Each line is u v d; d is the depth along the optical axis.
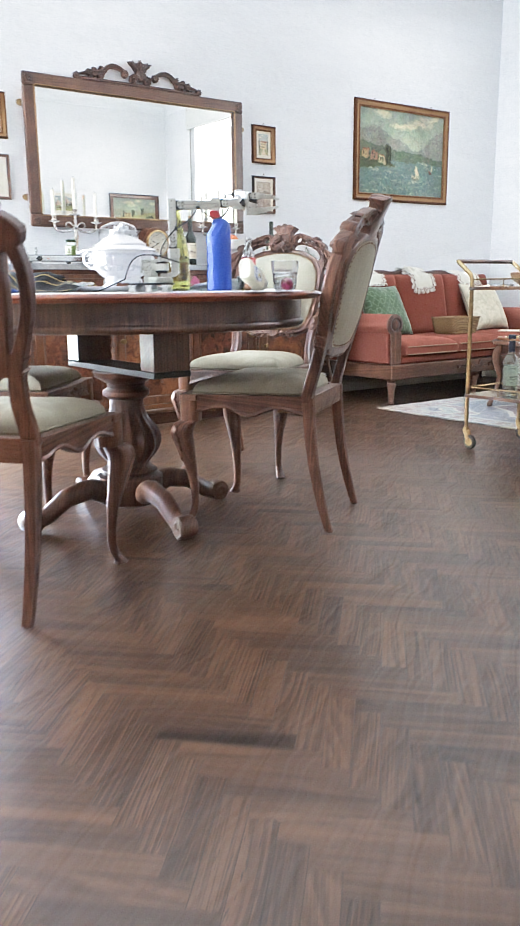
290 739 1.504
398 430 4.676
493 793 1.341
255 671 1.769
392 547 2.593
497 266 7.143
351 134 6.085
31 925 1.077
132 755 1.459
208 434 4.618
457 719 1.567
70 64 4.803
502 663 1.796
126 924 1.076
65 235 4.941
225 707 1.620
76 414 2.220
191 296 2.215
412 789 1.352
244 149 5.572
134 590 2.250
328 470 3.684
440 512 2.986
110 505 2.411
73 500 2.819
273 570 2.395
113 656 1.849
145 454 2.882
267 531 2.777
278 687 1.698
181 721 1.570
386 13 6.100
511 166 6.912
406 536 2.705
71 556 2.542
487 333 6.236
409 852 1.204
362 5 5.961
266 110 5.626
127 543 2.664
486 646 1.880
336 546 2.609
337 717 1.578
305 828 1.259
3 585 2.301
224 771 1.407
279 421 3.473
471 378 6.152
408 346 5.623
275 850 1.211
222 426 4.878
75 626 2.016
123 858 1.198
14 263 1.794
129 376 2.792
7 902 1.117
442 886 1.137
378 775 1.391
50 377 3.025
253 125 5.558
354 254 2.596
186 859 1.194
